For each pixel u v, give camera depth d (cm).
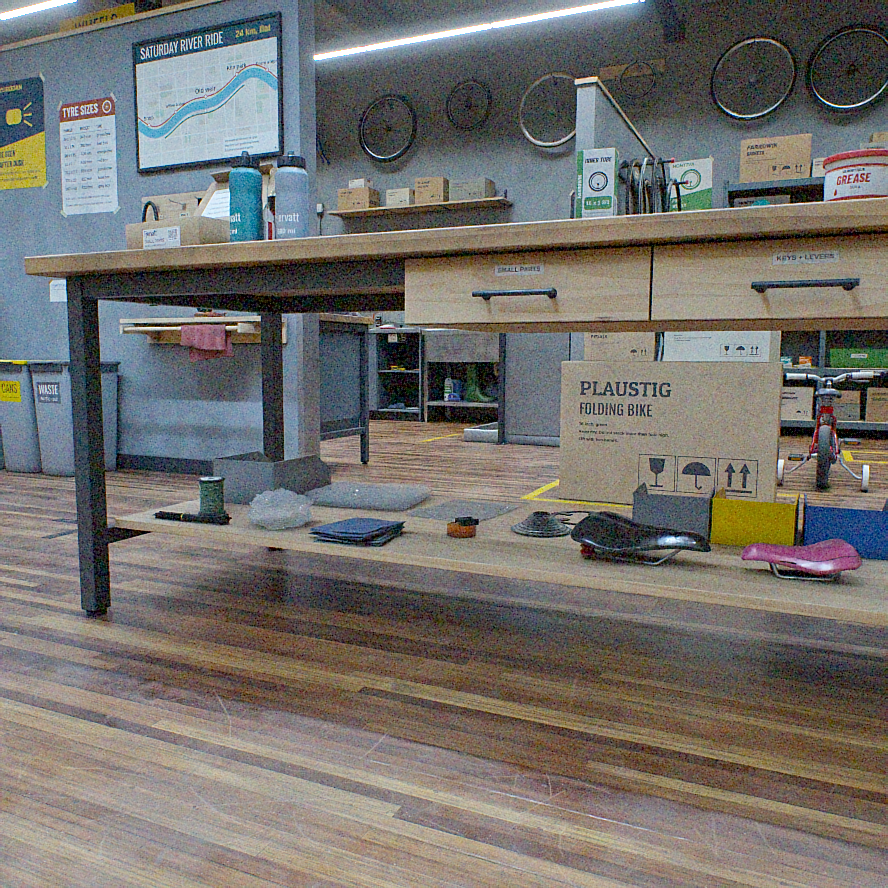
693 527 173.4
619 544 151.4
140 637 177.7
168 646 172.3
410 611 196.7
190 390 419.0
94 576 190.3
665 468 334.0
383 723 136.7
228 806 111.3
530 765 122.9
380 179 821.1
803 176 620.0
